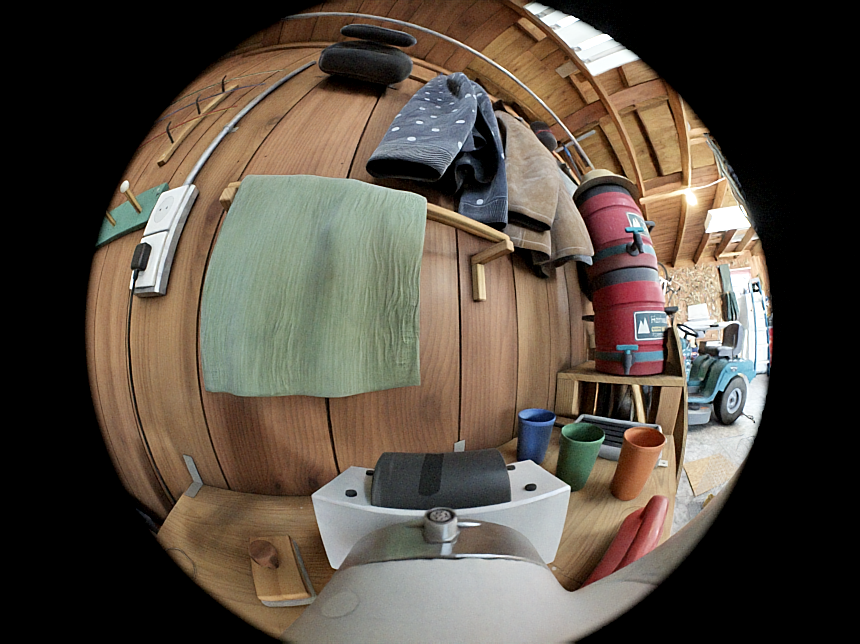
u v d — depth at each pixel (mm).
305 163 210
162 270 80
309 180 143
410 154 190
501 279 399
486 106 219
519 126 352
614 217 312
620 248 317
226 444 142
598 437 198
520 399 415
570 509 144
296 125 185
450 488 66
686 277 1593
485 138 253
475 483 66
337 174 240
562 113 1023
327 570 73
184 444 93
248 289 118
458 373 331
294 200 137
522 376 420
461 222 246
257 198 116
